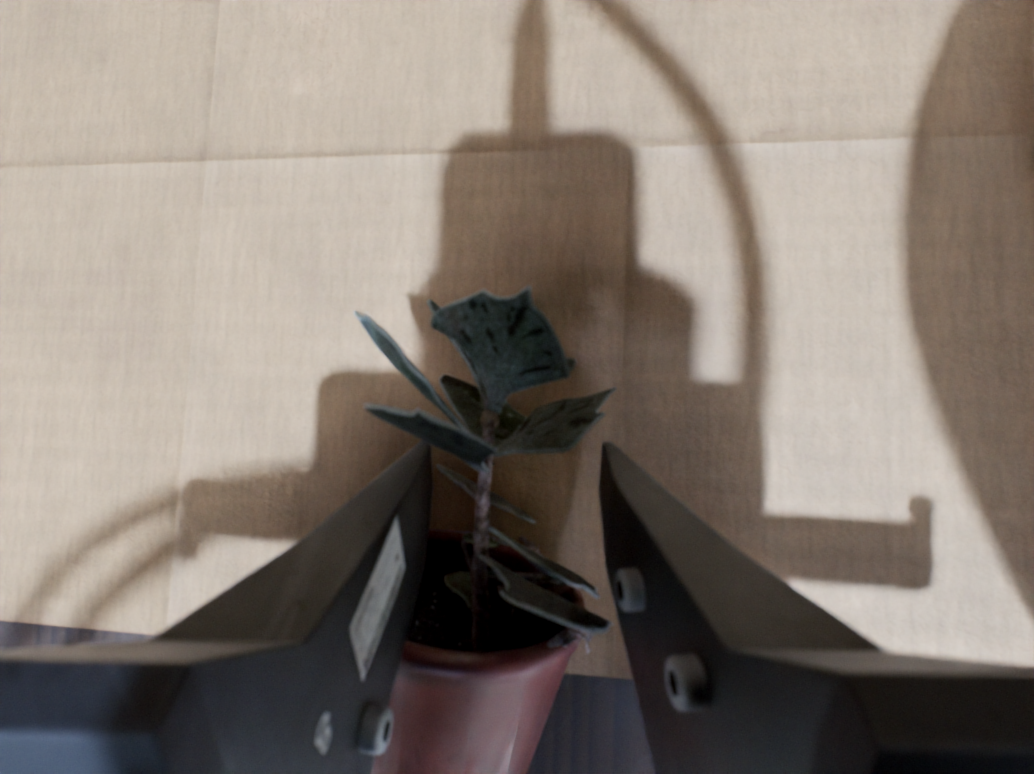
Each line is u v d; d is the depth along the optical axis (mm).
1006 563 154
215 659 54
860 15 171
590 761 168
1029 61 163
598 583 167
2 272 204
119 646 63
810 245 167
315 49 194
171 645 65
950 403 159
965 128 164
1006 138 162
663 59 178
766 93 172
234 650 61
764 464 164
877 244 165
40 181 205
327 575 83
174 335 193
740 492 164
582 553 169
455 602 156
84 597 189
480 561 132
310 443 183
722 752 73
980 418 157
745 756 68
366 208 187
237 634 73
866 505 159
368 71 191
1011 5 165
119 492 191
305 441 183
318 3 196
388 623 100
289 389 186
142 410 192
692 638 80
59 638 194
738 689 68
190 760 51
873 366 162
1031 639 151
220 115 197
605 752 167
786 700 59
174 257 195
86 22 208
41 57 209
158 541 187
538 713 132
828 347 164
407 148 187
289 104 194
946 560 156
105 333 196
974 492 156
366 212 187
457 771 126
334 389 183
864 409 161
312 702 75
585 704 169
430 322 181
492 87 184
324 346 185
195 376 190
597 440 171
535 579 139
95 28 207
